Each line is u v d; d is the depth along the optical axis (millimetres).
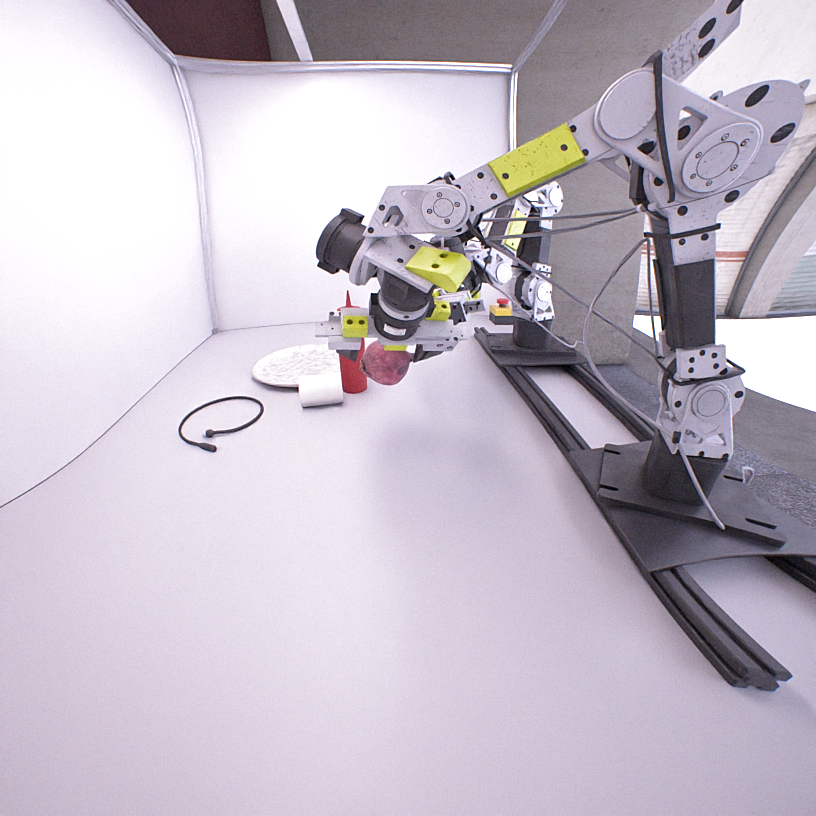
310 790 207
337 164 1071
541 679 259
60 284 542
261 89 935
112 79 697
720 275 4965
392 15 1876
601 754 218
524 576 367
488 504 477
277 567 384
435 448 599
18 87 539
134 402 757
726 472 418
